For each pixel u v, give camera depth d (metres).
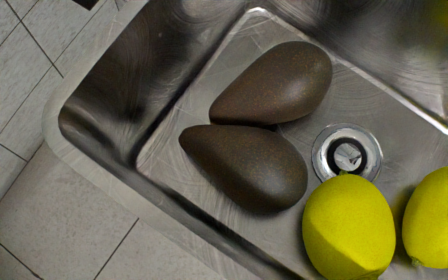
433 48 0.403
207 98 0.483
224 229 0.451
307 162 0.467
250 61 0.492
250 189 0.405
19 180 1.181
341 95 0.483
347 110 0.479
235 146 0.412
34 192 1.174
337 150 0.466
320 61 0.425
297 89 0.419
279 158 0.403
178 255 1.137
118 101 0.393
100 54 0.339
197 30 0.442
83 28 1.064
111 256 1.136
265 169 0.400
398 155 0.467
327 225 0.389
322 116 0.478
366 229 0.380
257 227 0.452
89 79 0.343
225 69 0.490
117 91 0.384
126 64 0.374
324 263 0.389
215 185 0.462
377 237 0.380
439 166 0.464
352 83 0.486
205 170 0.436
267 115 0.435
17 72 0.936
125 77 0.383
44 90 1.073
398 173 0.463
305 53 0.425
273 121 0.443
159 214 0.312
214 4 0.441
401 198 0.457
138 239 1.146
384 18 0.413
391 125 0.475
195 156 0.435
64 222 1.156
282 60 0.425
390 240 0.387
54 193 1.173
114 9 1.134
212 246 0.307
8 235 1.148
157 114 0.466
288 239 0.449
